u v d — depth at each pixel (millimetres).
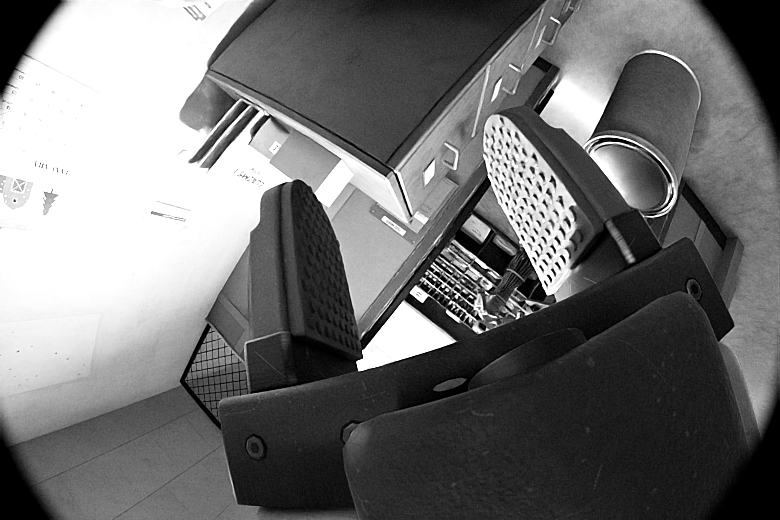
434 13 456
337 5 500
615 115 687
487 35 434
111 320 777
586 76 1030
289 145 563
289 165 561
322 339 58
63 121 313
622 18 585
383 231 1270
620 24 617
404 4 470
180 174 756
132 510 631
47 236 406
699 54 424
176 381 1475
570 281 66
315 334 56
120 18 278
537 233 73
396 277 1240
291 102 499
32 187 312
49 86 236
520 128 61
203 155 622
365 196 1292
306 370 52
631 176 730
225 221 1125
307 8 516
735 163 583
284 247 61
